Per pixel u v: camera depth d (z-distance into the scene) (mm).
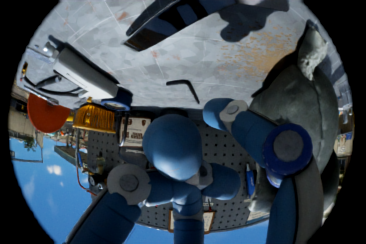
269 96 95
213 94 193
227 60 100
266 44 61
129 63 114
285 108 70
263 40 58
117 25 55
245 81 133
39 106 178
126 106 202
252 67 99
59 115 333
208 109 67
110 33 62
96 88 124
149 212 380
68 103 255
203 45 85
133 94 214
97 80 117
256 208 78
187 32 71
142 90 195
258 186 83
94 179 307
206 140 418
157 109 320
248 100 195
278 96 78
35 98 141
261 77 114
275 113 85
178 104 266
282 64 74
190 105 267
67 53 55
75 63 73
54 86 121
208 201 357
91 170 431
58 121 329
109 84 141
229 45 78
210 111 65
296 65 54
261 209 78
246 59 91
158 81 162
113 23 51
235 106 50
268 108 98
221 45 81
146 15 51
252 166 383
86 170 368
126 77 147
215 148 410
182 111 303
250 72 111
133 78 151
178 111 297
